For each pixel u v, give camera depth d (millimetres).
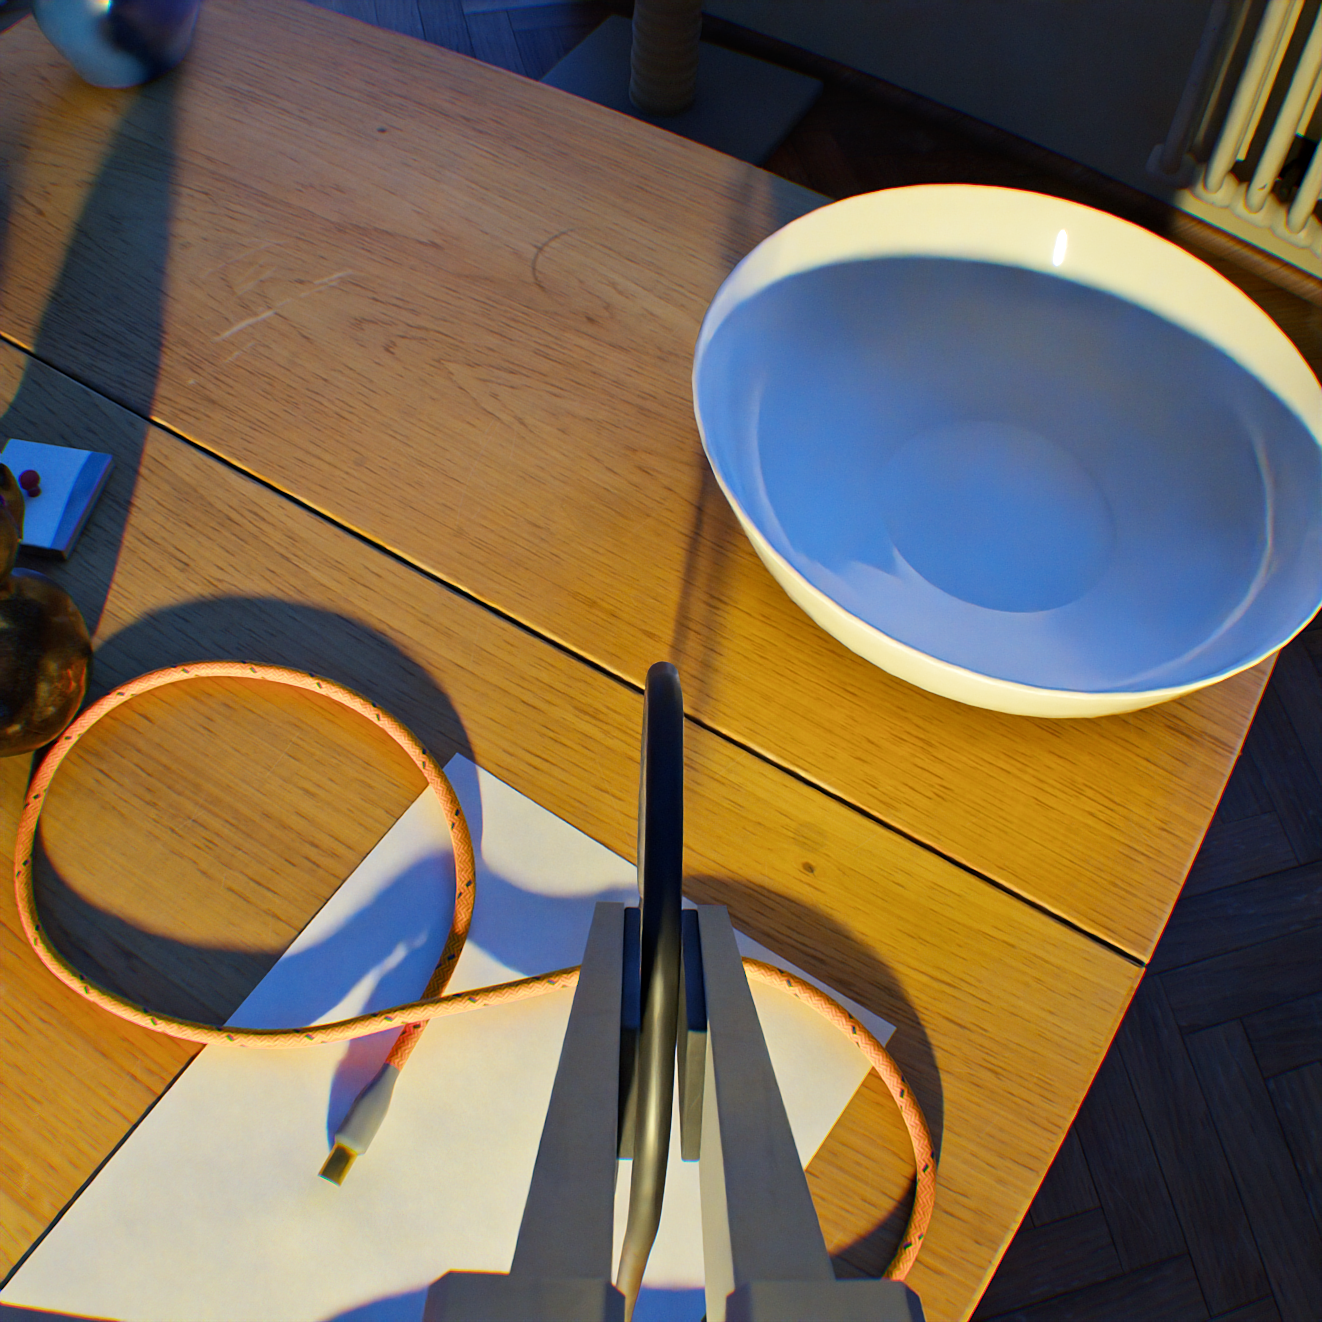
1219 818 1463
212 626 636
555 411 713
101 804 586
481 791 600
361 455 693
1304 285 1904
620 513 681
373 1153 516
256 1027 539
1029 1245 1218
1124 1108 1291
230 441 694
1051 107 1944
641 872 346
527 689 627
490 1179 514
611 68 2051
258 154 816
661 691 188
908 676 579
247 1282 485
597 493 687
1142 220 1982
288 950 557
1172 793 615
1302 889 1421
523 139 830
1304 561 611
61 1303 474
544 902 575
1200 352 694
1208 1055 1321
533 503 681
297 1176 509
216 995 545
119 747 601
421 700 622
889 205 694
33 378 713
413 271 764
